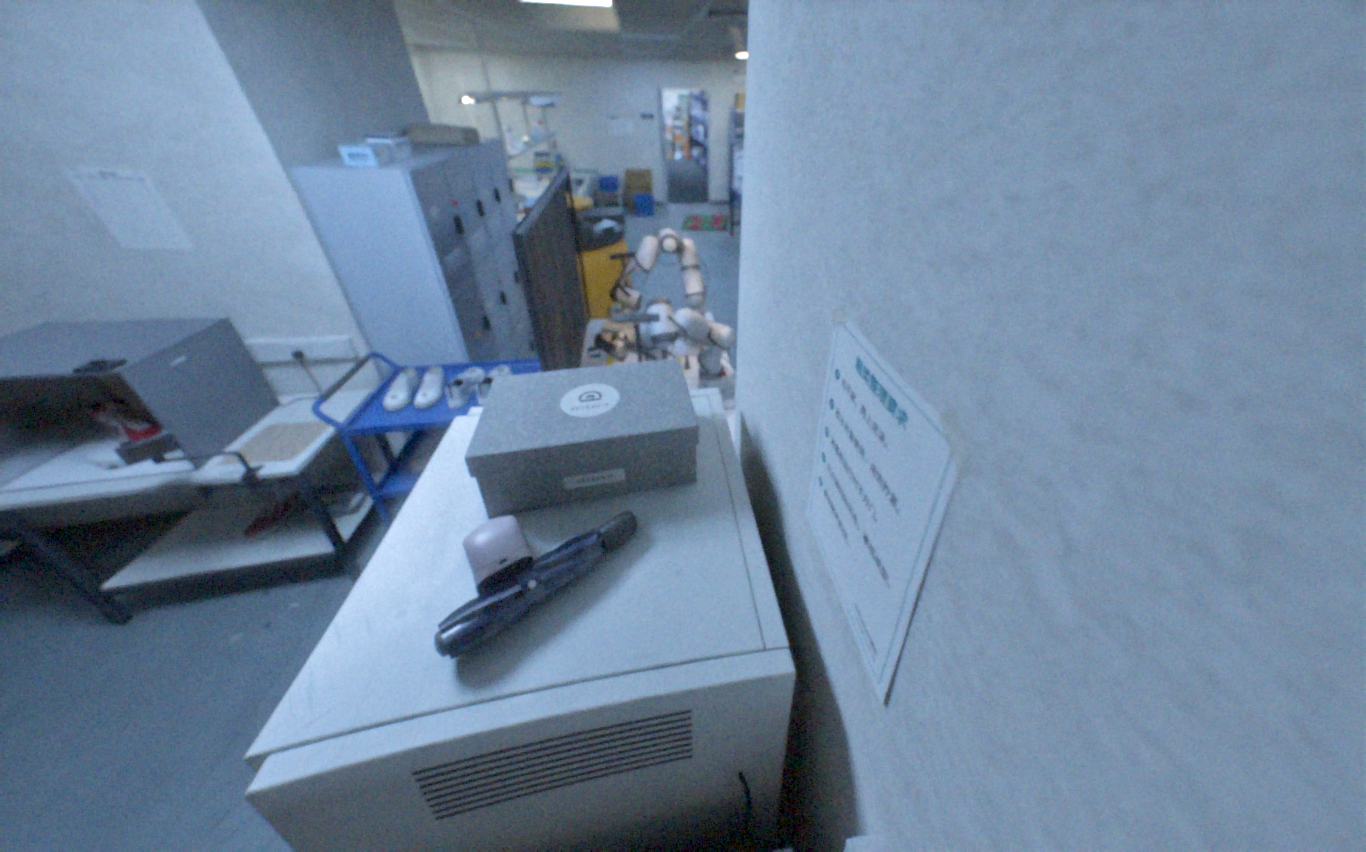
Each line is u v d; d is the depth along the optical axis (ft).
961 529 0.978
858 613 1.522
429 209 7.234
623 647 1.818
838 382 1.549
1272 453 0.507
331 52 7.759
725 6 10.330
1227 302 0.529
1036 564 0.797
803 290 1.855
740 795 2.141
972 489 0.933
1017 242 0.784
